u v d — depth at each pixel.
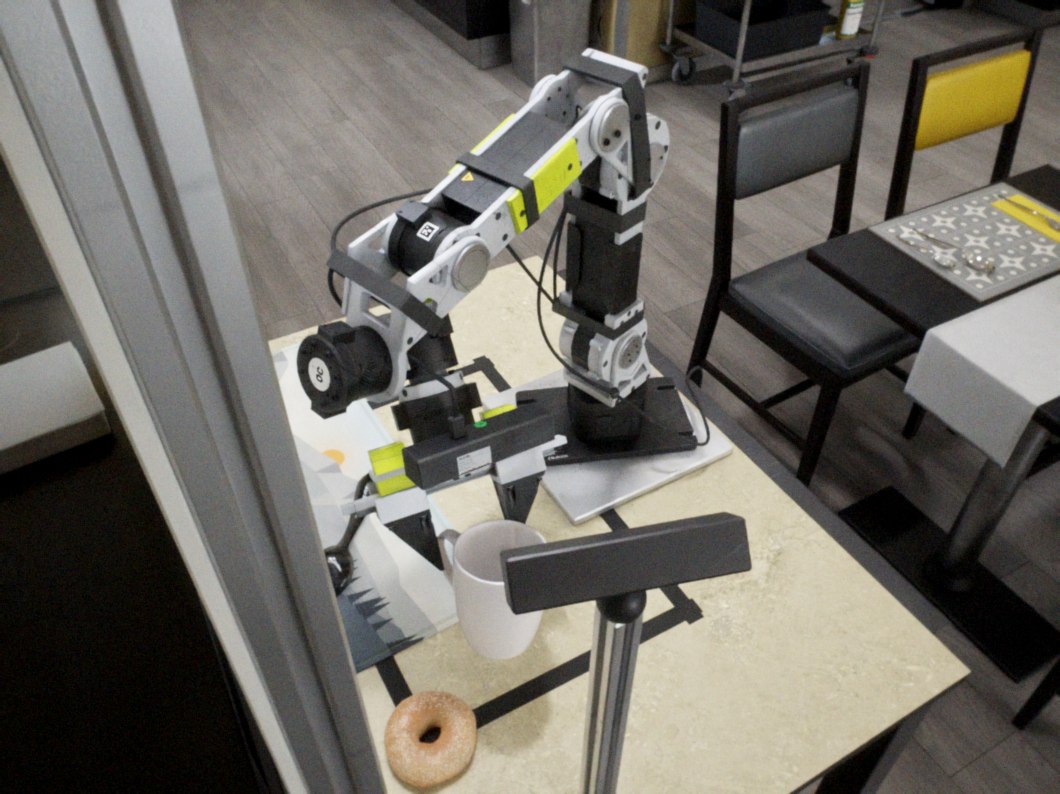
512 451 0.689
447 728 0.779
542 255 2.964
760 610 0.898
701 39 3.812
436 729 0.803
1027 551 2.035
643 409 1.031
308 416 1.109
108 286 0.174
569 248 0.898
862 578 0.928
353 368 0.649
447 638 0.874
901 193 2.212
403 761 0.755
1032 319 1.466
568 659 0.856
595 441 1.047
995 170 2.398
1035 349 1.407
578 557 0.420
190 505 0.220
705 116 3.773
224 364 0.200
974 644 1.852
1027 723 1.682
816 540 0.966
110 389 0.188
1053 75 4.103
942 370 1.442
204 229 0.177
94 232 0.166
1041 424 1.312
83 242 0.167
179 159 0.166
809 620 0.889
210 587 0.240
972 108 2.180
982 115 2.212
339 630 0.282
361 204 3.217
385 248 0.695
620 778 0.769
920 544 2.027
